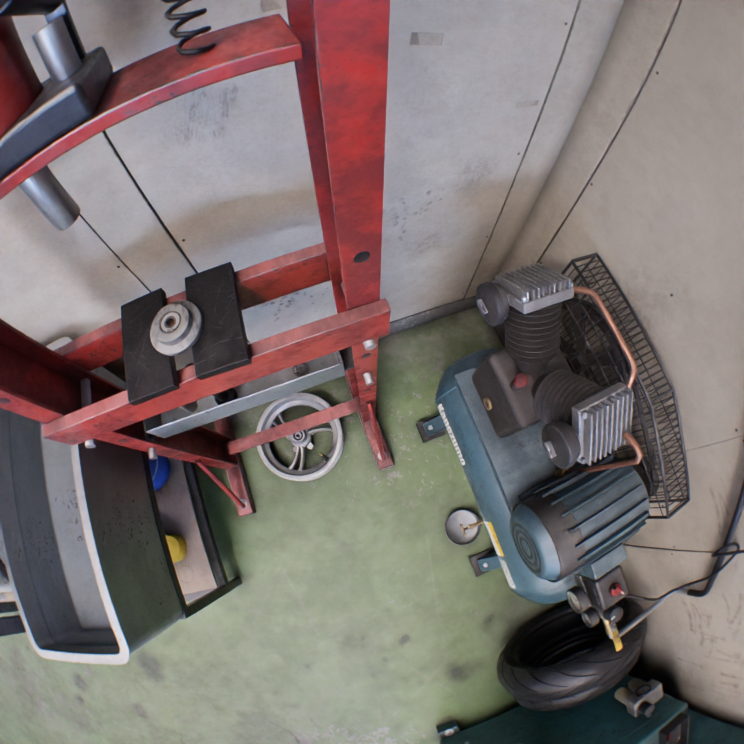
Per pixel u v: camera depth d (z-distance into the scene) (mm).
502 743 649
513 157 668
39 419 375
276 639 952
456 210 785
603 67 454
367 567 1047
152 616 526
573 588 631
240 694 866
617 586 574
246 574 1026
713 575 481
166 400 444
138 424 663
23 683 660
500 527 832
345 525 1092
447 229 844
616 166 556
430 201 727
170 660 890
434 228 823
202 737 771
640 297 627
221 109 389
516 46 416
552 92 517
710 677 429
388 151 566
